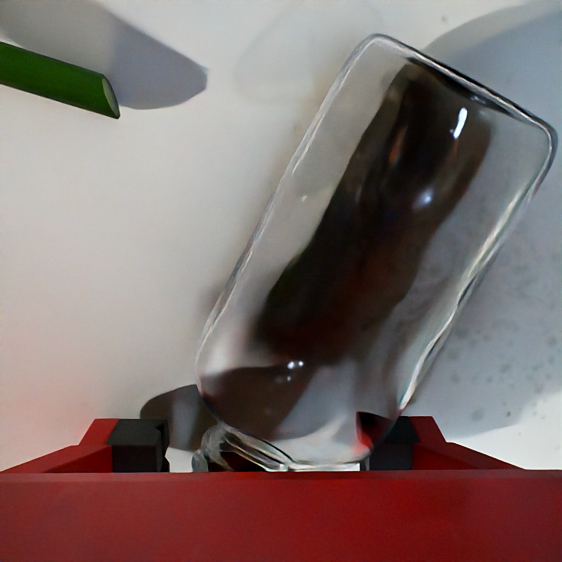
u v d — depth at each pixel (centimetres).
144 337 16.8
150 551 9.7
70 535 10.1
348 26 15.3
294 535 10.0
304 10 15.0
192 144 15.5
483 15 15.8
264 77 15.3
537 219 17.9
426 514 10.5
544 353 19.4
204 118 15.3
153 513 10.6
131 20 14.4
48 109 14.6
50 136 14.8
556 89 16.8
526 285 18.5
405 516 10.5
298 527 10.2
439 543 9.8
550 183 17.6
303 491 11.2
